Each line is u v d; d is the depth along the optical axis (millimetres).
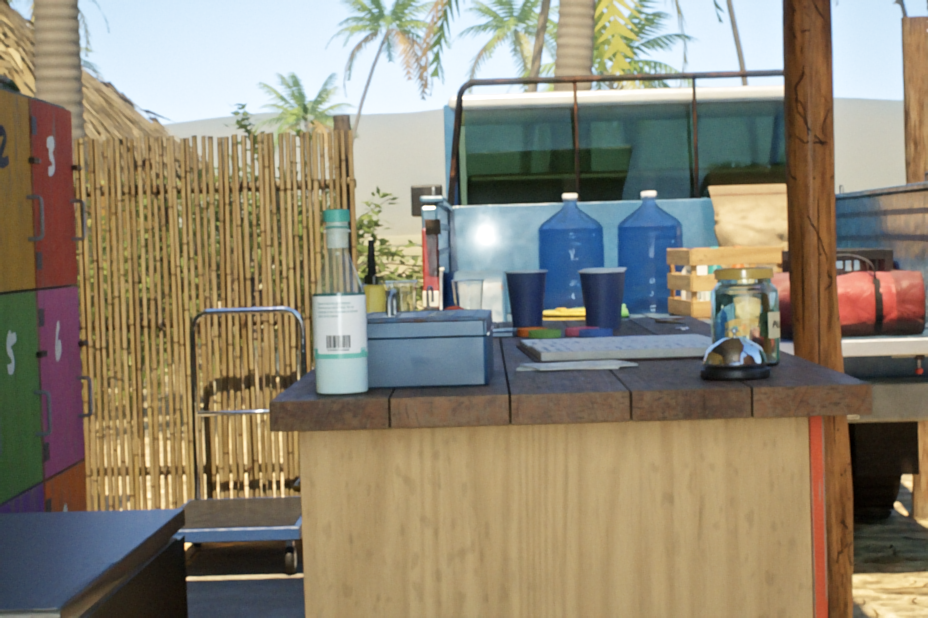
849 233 7386
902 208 6441
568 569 2198
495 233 7829
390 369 2288
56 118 4288
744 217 7569
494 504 2196
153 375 6889
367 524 2198
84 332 6891
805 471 2191
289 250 6868
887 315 5541
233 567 6265
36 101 4099
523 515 2196
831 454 4088
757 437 2190
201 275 6875
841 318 5543
